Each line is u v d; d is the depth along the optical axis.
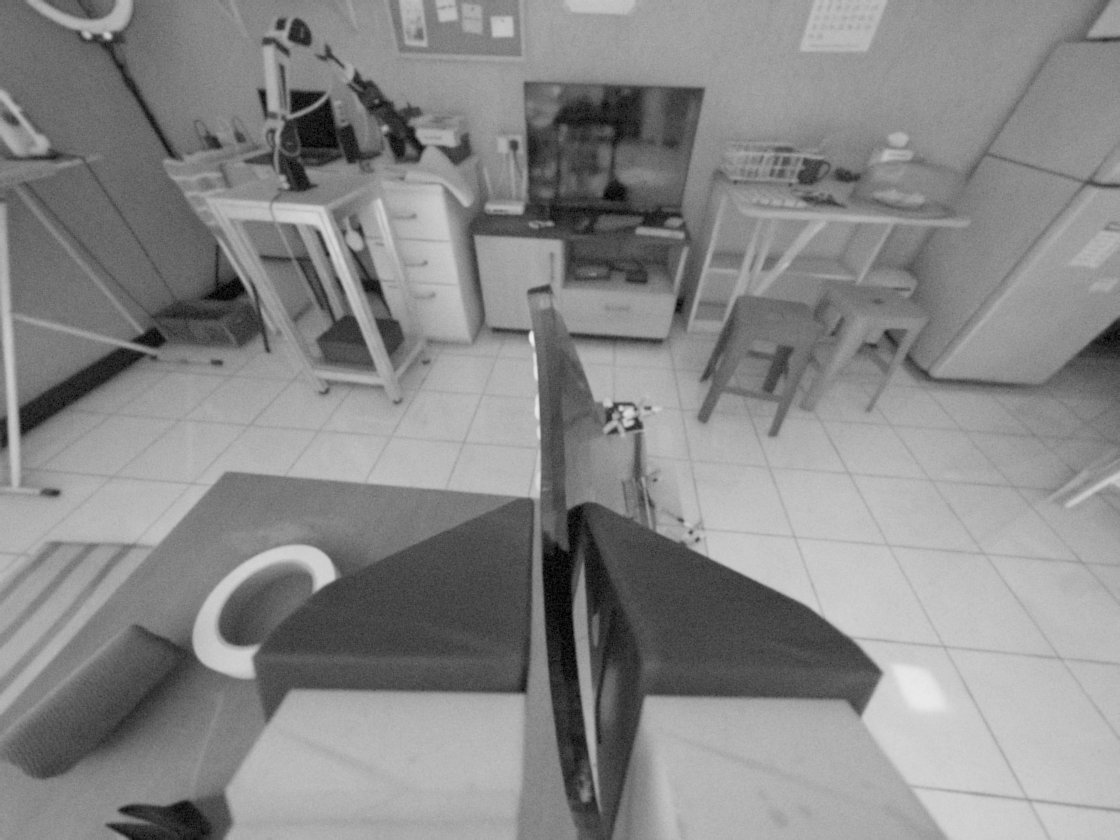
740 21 1.480
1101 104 1.285
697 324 2.143
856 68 1.542
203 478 1.375
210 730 0.305
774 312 1.431
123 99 1.740
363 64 1.665
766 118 1.674
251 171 1.362
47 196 1.526
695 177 1.849
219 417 1.598
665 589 0.054
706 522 1.293
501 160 1.869
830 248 1.992
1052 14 1.401
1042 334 1.641
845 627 1.065
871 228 1.806
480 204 1.971
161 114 1.858
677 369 1.910
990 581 1.168
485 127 1.783
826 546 1.239
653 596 0.051
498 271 1.825
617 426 1.012
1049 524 1.317
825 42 1.499
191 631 0.355
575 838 0.268
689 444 1.547
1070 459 1.535
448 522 0.442
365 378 1.601
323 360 1.646
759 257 1.799
